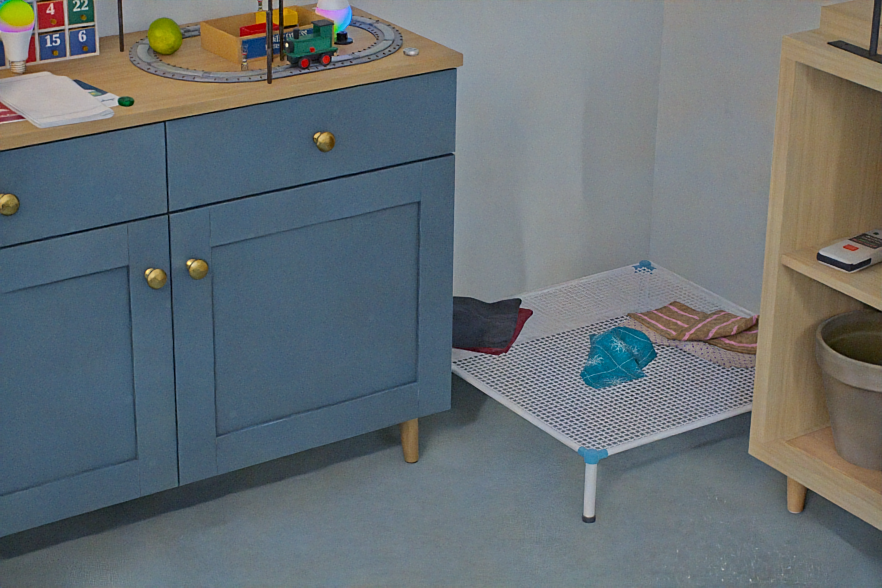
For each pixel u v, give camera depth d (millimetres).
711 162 4224
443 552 3513
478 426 3947
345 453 3838
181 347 3364
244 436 3496
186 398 3403
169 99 3226
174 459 3431
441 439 3895
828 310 3586
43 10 3359
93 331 3271
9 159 3080
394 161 3480
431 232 3575
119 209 3214
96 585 3399
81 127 3122
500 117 4104
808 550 3537
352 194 3454
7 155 3076
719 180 4215
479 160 4111
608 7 4165
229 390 3457
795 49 3332
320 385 3561
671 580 3440
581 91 4199
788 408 3613
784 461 3567
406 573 3448
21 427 3255
